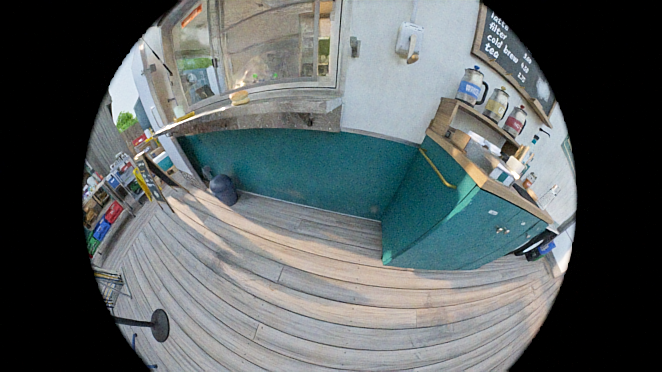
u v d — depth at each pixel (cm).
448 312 54.3
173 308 38.6
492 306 43.0
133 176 73.6
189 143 91.2
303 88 46.6
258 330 50.1
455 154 30.2
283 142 75.4
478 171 21.1
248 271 76.0
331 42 33.1
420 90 38.2
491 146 23.3
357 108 52.6
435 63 27.3
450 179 33.2
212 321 45.4
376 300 68.5
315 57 38.2
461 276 72.1
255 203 121.7
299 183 100.7
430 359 33.4
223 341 38.6
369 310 64.1
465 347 29.7
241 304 59.2
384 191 86.5
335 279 81.1
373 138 61.7
